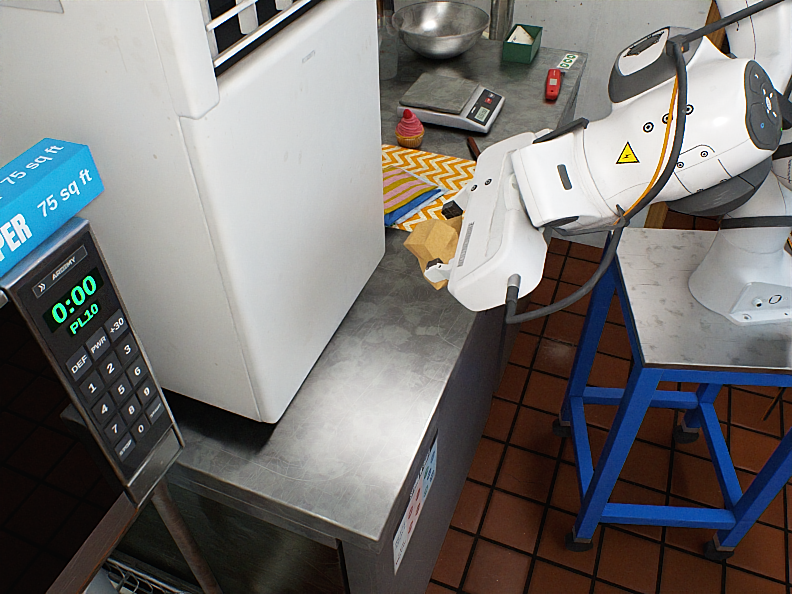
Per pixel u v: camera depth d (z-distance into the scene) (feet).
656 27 6.276
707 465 5.879
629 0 6.210
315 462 2.743
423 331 3.297
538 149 1.648
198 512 3.071
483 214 1.982
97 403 1.970
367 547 2.566
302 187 2.374
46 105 1.903
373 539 2.495
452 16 6.019
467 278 1.819
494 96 5.021
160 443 2.371
